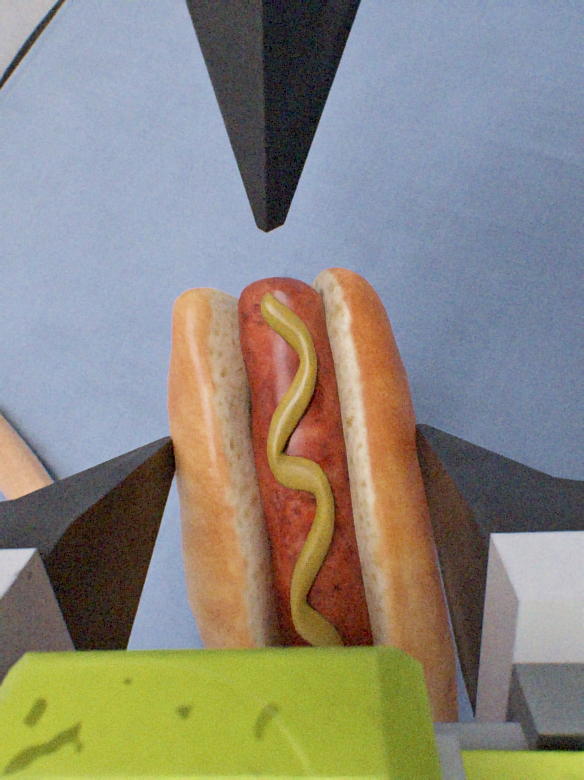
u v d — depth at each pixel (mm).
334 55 88
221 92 83
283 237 332
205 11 75
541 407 269
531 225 300
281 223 104
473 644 80
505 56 339
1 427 305
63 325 345
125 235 358
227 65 79
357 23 373
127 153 380
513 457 265
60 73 420
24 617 69
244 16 71
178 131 376
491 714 72
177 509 292
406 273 307
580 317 279
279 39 74
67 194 380
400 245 313
